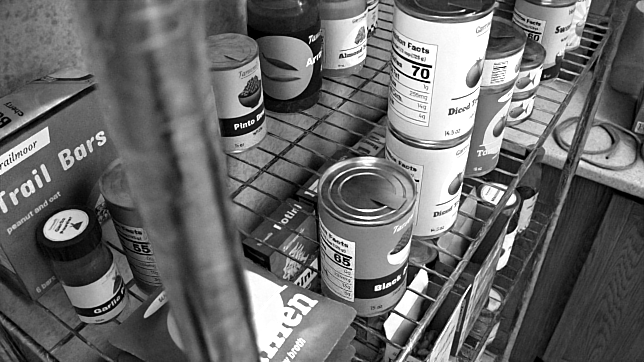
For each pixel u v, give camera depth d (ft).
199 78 0.389
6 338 1.806
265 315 1.269
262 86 2.215
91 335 2.277
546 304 5.527
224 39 2.036
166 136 0.391
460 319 2.730
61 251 1.307
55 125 1.464
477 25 1.307
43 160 1.468
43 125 1.432
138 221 1.395
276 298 1.306
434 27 1.298
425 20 1.298
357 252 1.377
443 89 1.400
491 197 3.055
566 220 4.835
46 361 1.462
